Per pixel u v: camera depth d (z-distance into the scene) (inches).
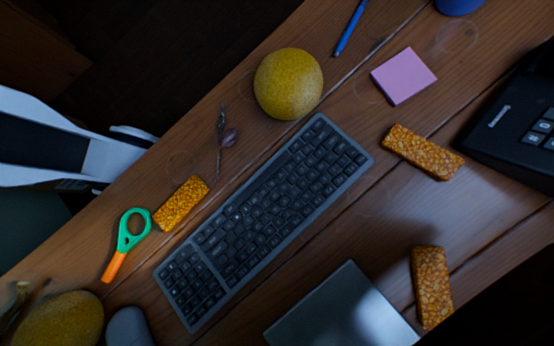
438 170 13.51
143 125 52.53
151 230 16.83
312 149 14.66
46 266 17.90
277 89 13.68
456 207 13.63
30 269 18.08
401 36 15.41
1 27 44.22
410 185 14.19
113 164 20.03
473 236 13.32
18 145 15.90
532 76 13.03
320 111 15.73
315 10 16.71
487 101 14.06
